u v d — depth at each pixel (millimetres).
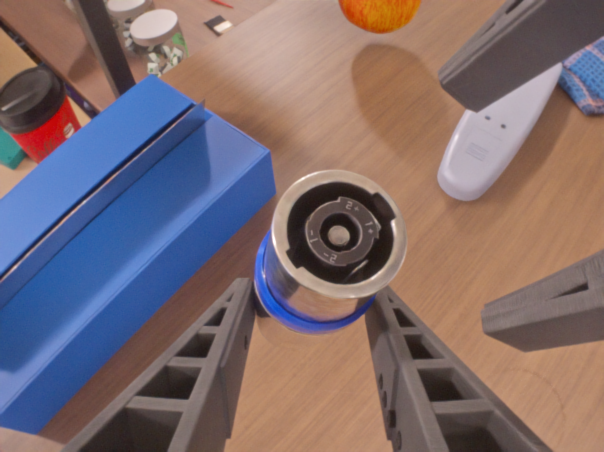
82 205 251
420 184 339
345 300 83
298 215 102
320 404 267
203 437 71
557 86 388
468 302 293
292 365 279
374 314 114
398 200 333
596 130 361
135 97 330
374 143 360
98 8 397
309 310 94
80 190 291
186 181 289
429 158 351
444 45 417
